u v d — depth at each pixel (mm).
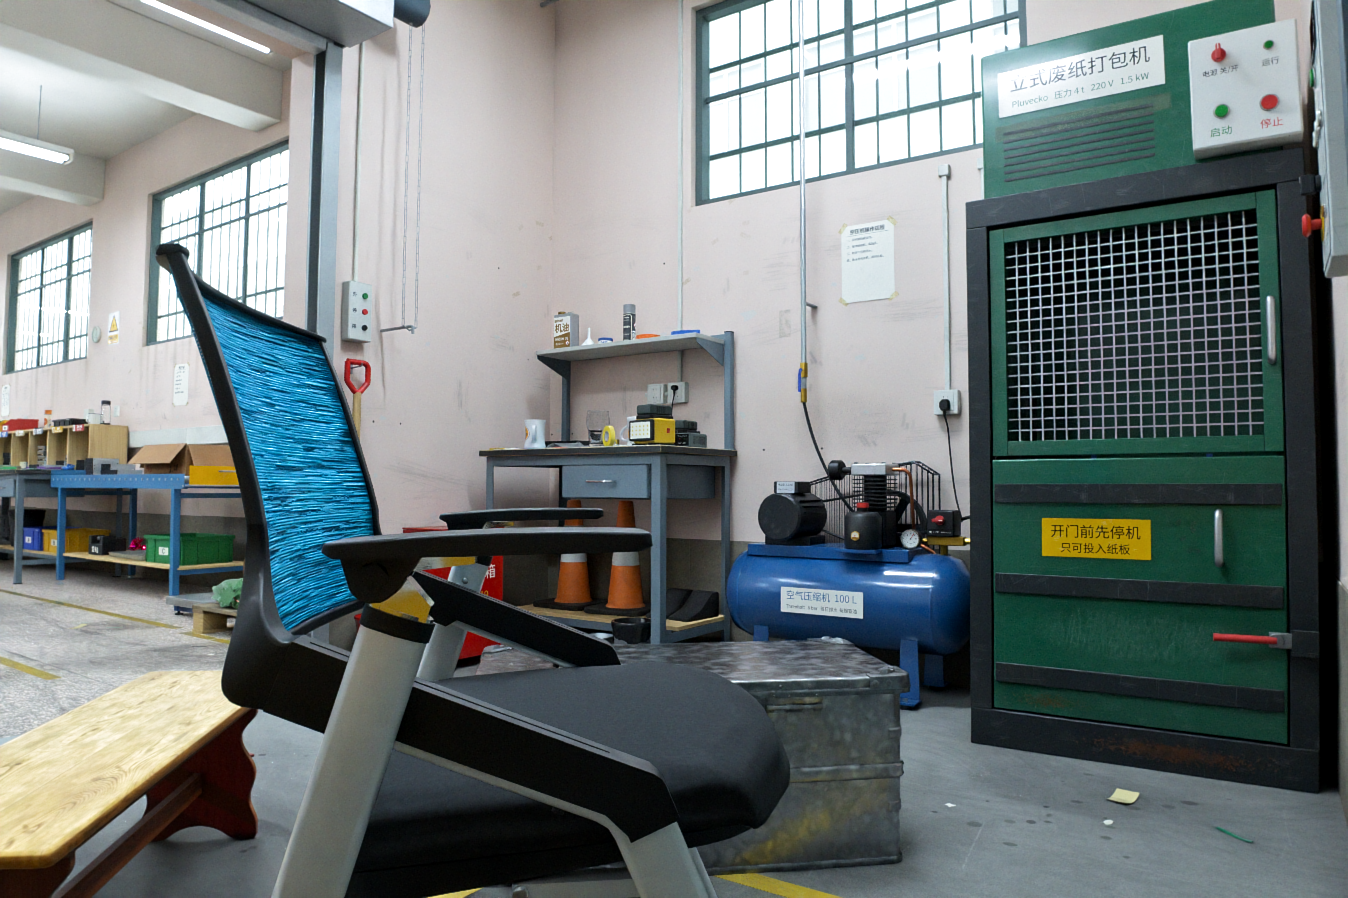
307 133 3146
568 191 4156
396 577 523
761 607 3054
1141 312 2651
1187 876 1527
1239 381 2498
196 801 1678
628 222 3944
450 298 3672
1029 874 1551
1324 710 2390
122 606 4902
